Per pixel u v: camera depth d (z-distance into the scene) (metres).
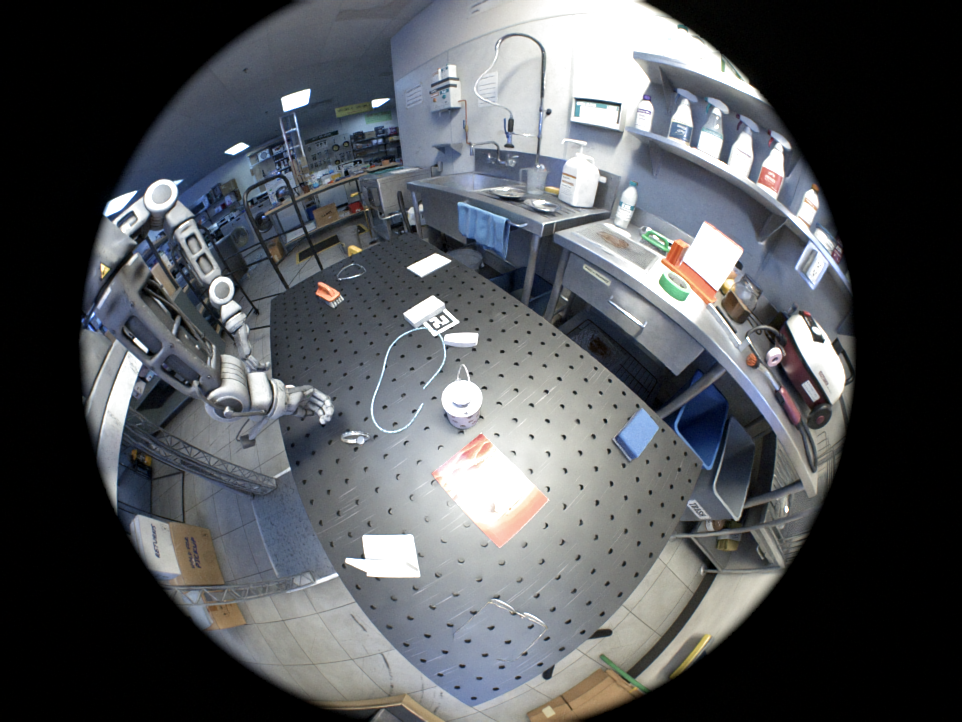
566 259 0.730
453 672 0.115
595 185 0.820
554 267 1.502
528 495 0.354
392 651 0.368
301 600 0.467
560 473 0.383
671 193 0.600
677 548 0.570
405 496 0.364
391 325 0.645
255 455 0.975
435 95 1.111
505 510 0.339
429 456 0.417
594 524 0.308
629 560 0.241
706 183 0.425
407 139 1.935
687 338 0.447
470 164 1.531
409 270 0.831
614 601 0.188
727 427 0.503
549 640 0.158
